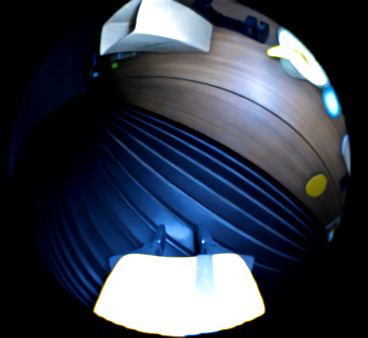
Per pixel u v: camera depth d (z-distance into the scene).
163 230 0.120
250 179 0.373
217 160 0.406
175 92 0.292
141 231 0.232
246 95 0.178
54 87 0.546
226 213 0.282
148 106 0.408
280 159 0.197
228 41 0.105
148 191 0.300
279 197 0.317
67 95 0.951
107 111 0.691
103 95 0.645
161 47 0.142
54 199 0.205
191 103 0.286
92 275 0.093
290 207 0.279
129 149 0.403
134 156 0.391
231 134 0.267
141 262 0.052
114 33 0.068
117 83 0.436
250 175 0.386
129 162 0.379
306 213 0.235
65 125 0.581
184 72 0.229
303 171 0.149
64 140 0.438
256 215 0.274
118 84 0.437
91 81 0.677
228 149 0.479
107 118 0.586
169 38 0.084
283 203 0.296
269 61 0.086
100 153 0.393
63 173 0.283
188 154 0.430
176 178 0.352
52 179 0.253
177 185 0.335
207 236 0.100
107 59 0.341
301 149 0.137
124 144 0.427
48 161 0.296
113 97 0.554
